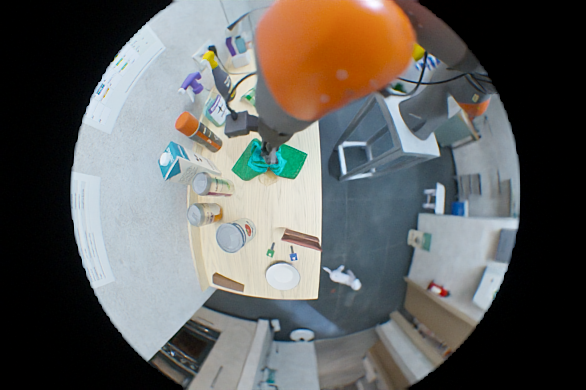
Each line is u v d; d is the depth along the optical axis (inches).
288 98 3.75
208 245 14.66
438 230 32.41
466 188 38.80
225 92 13.65
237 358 16.83
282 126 5.92
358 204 50.28
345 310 46.52
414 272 41.20
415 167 51.49
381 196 50.48
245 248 14.68
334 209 50.17
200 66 9.27
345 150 51.78
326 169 51.21
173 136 9.72
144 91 3.37
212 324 31.96
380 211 50.04
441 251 27.75
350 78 2.36
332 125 52.57
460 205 40.61
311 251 14.67
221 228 10.74
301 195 15.12
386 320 44.30
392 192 50.59
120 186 3.49
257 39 1.97
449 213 49.49
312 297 14.18
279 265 13.91
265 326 39.20
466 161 36.36
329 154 51.63
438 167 51.69
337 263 48.63
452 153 51.07
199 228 14.81
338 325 45.57
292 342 42.05
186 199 13.09
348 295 47.30
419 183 50.90
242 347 23.90
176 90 7.64
